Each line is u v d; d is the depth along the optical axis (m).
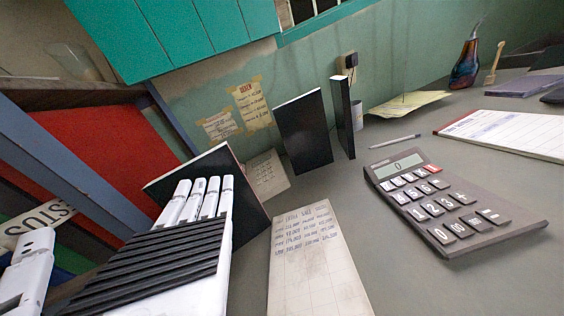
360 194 0.299
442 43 0.578
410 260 0.187
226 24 0.368
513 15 0.588
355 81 0.529
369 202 0.276
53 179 0.210
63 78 0.405
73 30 0.372
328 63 0.525
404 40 0.544
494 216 0.175
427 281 0.166
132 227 0.272
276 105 0.550
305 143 0.394
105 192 0.252
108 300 0.068
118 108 0.384
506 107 0.338
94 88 0.293
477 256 0.167
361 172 0.350
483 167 0.247
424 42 0.562
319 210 0.293
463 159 0.273
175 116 0.499
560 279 0.135
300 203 0.345
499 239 0.162
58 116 0.271
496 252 0.164
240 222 0.286
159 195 0.210
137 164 0.381
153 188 0.205
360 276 0.193
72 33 0.374
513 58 0.515
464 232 0.174
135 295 0.071
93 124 0.319
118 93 0.361
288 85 0.529
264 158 0.507
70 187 0.219
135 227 0.277
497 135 0.275
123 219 0.263
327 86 0.559
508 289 0.142
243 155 0.609
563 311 0.123
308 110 0.352
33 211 0.227
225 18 0.363
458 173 0.255
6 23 0.347
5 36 0.354
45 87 0.228
